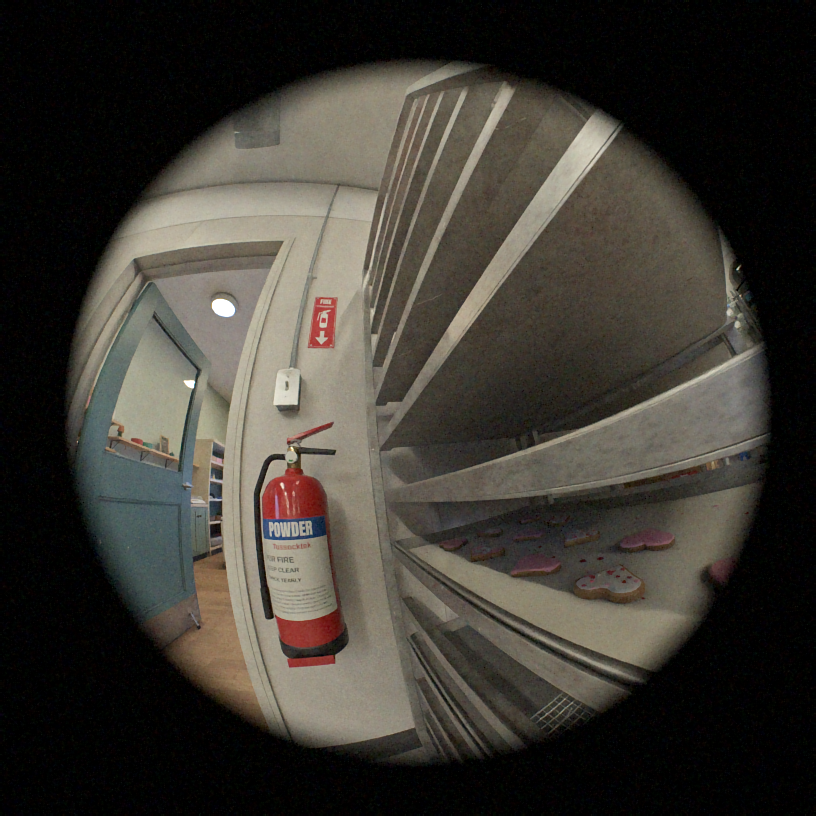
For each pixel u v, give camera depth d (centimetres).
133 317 59.8
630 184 5.4
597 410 54.5
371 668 37.8
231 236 75.9
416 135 26.8
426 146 23.3
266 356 61.7
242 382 55.3
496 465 14.1
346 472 57.6
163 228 63.8
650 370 30.3
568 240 9.4
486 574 25.8
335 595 35.4
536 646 8.8
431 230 29.5
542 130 9.3
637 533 19.6
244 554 40.8
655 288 12.4
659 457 5.2
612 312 15.8
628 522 26.1
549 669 7.3
